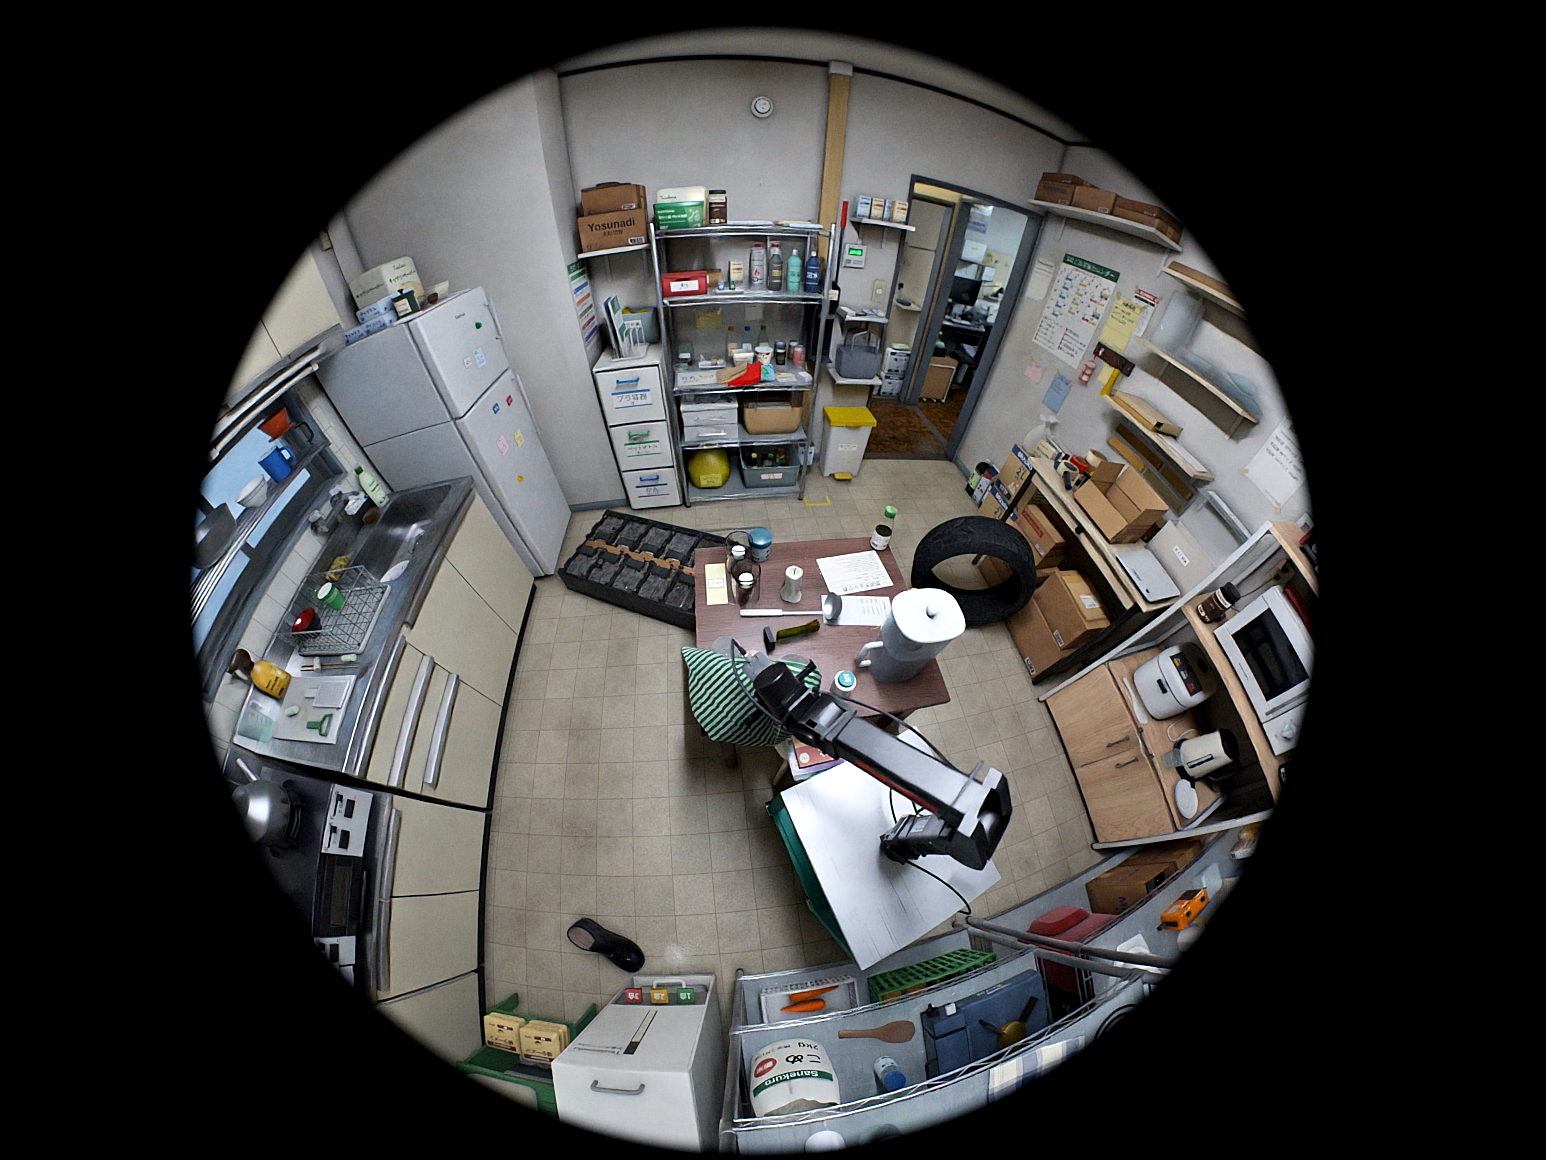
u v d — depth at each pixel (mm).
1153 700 967
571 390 1654
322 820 514
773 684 523
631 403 1704
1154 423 981
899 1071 436
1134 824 932
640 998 732
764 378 1698
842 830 674
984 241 2852
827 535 2194
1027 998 510
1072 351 1437
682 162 1110
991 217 2619
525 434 1626
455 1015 602
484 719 1288
